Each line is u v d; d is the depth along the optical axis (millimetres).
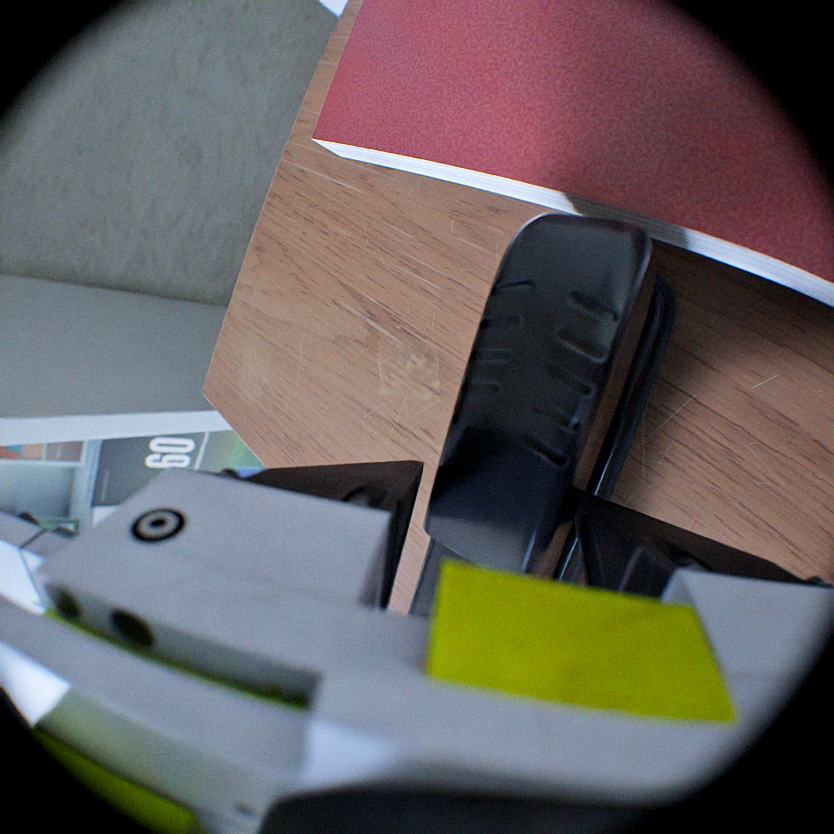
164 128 581
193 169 646
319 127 165
